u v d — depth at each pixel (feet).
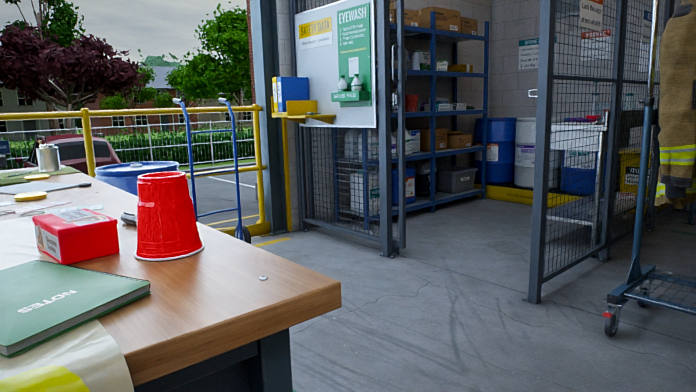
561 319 7.298
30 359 1.167
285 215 13.062
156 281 1.721
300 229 13.222
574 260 8.870
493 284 8.835
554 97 16.844
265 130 12.358
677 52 5.464
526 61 17.457
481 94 18.433
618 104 9.300
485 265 9.898
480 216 14.257
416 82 15.815
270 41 12.298
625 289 6.733
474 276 9.283
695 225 12.442
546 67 7.166
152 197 1.949
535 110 17.475
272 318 1.492
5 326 1.276
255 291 1.602
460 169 17.104
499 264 9.930
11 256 2.065
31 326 1.274
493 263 10.006
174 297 1.566
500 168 17.013
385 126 10.050
